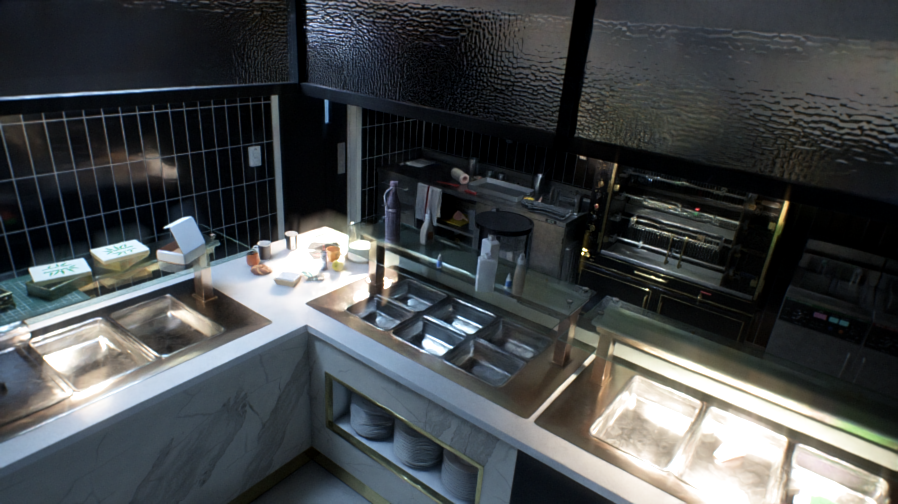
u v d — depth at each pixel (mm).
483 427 2180
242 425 2609
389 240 2783
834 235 3908
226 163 4129
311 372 2858
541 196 4979
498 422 2170
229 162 4147
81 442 2004
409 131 5689
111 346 2586
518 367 2576
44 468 1924
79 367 2428
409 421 2484
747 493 2006
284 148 4636
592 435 2133
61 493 2000
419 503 2612
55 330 2505
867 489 2068
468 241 5384
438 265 2564
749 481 2060
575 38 1532
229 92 2037
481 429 2221
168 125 3703
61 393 2125
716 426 2334
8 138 3028
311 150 4873
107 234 3595
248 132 4200
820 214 3923
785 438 2201
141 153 3616
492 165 5464
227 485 2646
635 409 2453
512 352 2795
